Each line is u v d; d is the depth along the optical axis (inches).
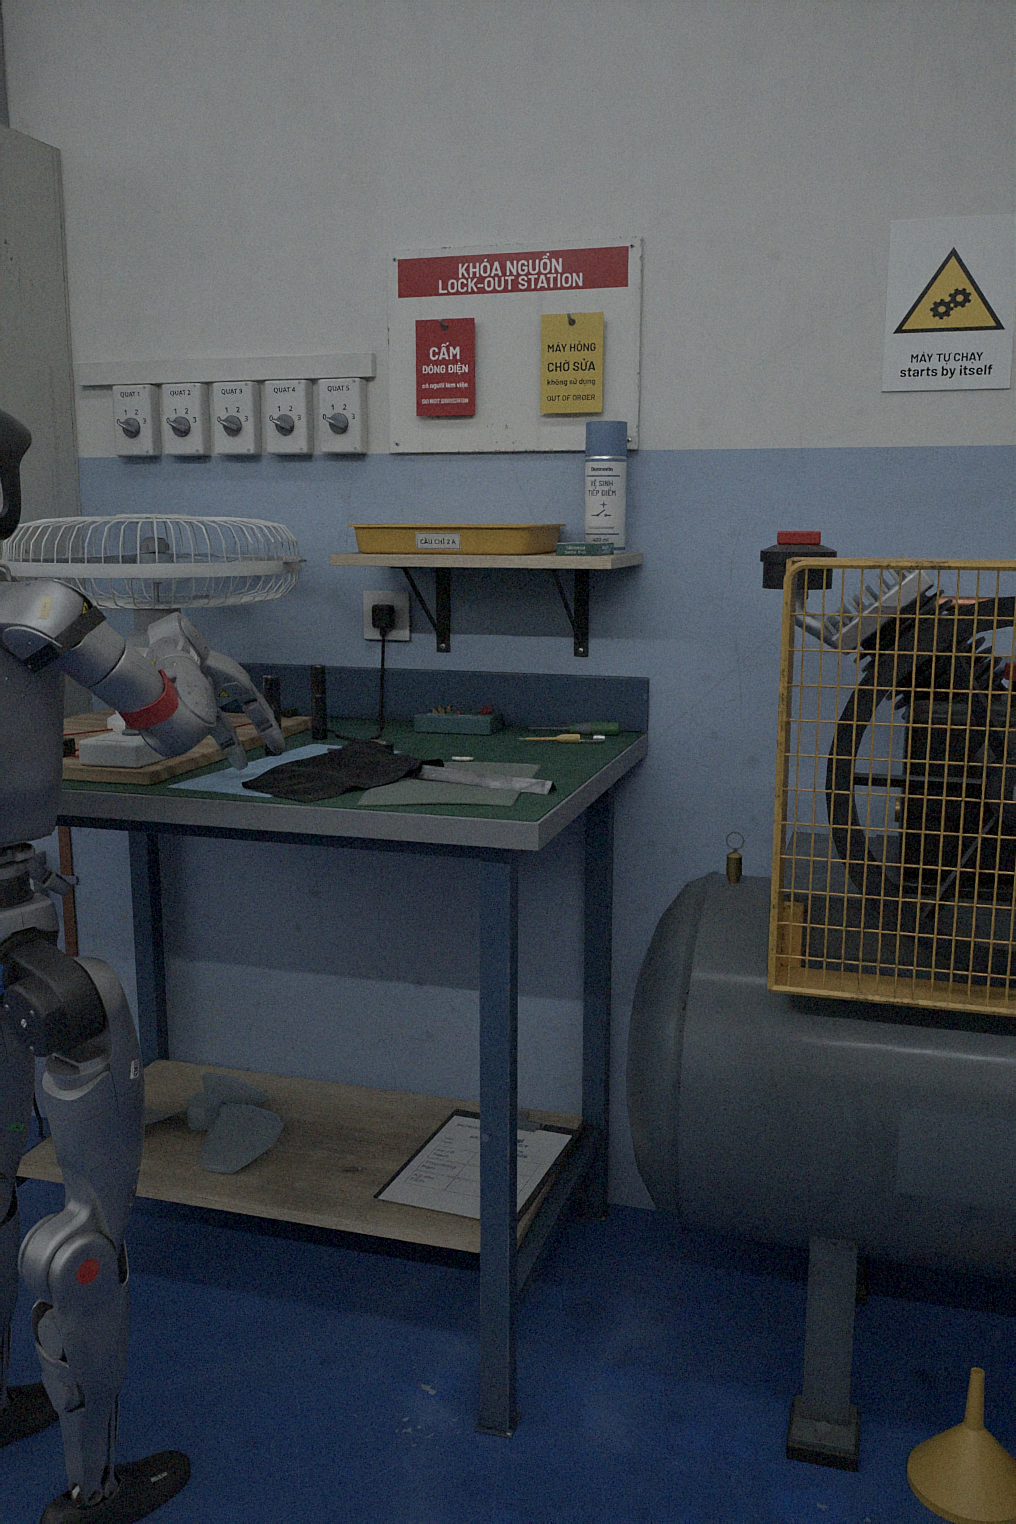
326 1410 70.97
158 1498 63.97
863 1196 63.62
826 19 75.10
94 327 91.78
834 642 65.89
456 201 82.99
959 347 76.01
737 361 79.84
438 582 87.69
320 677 81.39
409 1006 94.18
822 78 75.71
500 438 84.42
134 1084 59.63
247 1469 66.57
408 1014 94.32
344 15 82.94
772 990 61.38
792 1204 65.20
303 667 91.04
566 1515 63.53
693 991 66.09
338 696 90.67
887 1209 63.58
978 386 76.09
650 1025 66.96
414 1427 69.65
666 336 80.77
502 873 63.40
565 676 85.76
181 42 86.31
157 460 92.22
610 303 80.93
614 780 76.01
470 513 86.37
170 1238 87.84
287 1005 97.09
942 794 63.95
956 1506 63.13
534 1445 68.31
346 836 63.29
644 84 78.54
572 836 88.33
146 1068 96.81
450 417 85.12
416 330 84.14
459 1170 81.44
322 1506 64.09
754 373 79.68
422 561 77.98
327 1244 87.13
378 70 82.94
